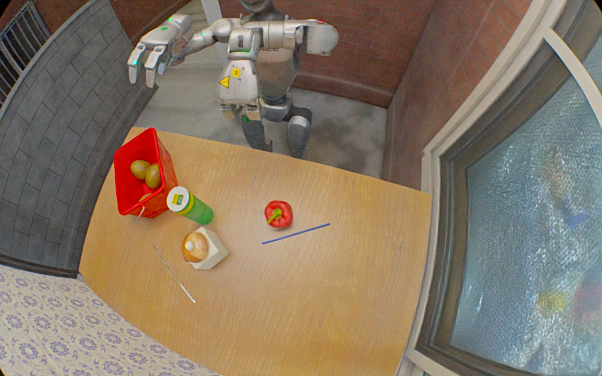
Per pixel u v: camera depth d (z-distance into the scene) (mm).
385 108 1777
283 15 484
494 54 361
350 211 658
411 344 546
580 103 112
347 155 1610
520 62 272
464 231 509
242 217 650
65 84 776
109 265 574
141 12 2060
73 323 278
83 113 1081
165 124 1733
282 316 552
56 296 307
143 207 508
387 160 1480
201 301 559
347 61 1430
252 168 705
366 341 523
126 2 1630
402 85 1378
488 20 343
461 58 560
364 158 1603
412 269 594
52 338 156
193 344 507
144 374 304
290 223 598
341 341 525
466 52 519
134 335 453
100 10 718
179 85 1916
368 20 1050
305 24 326
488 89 431
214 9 1134
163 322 524
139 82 1623
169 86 1922
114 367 254
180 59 524
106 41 985
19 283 165
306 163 712
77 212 1226
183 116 1757
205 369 472
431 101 844
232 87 351
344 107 1773
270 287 581
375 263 604
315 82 1729
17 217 516
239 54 320
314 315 554
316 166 708
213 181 689
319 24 333
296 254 614
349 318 549
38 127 640
